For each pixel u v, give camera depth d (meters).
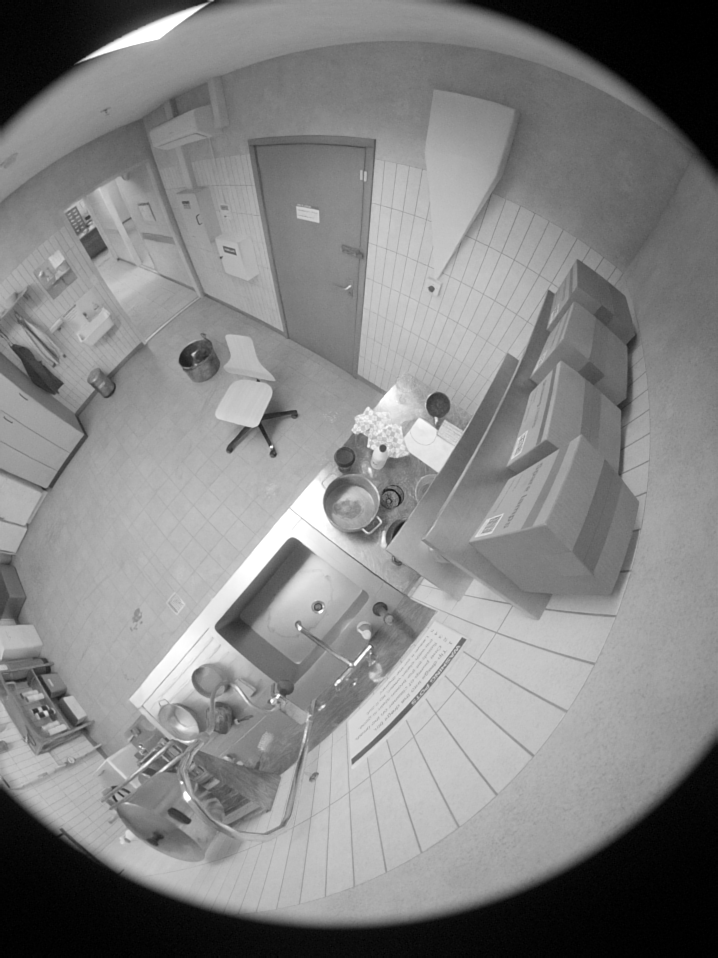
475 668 0.400
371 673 0.785
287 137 0.879
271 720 0.940
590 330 0.410
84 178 0.923
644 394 0.347
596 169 0.331
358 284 1.683
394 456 1.428
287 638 1.426
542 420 0.377
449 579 0.705
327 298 2.003
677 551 0.156
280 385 2.651
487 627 0.475
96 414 2.578
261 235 1.759
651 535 0.215
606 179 0.335
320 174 1.068
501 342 1.350
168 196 1.760
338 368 2.725
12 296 1.029
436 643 0.597
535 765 0.130
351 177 1.011
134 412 2.570
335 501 1.352
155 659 1.689
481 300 1.231
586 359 0.378
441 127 0.514
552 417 0.347
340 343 2.395
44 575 1.840
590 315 0.434
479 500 0.425
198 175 1.384
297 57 0.354
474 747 0.230
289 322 2.616
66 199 0.941
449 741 0.279
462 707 0.334
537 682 0.247
